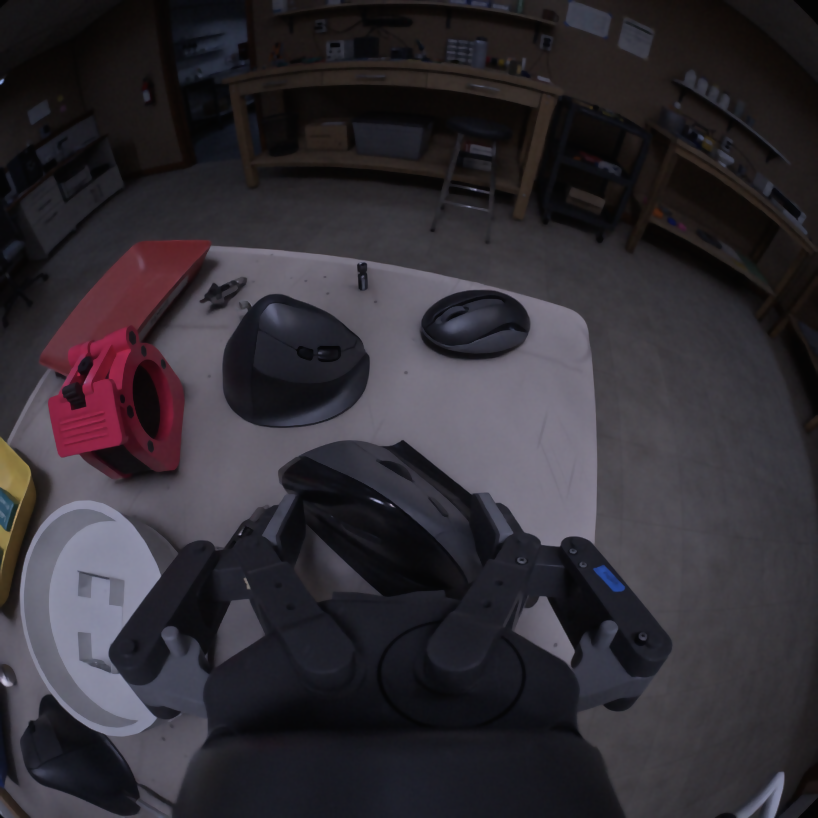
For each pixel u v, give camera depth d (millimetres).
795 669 495
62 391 120
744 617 734
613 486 1040
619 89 1284
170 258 296
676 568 879
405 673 61
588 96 1429
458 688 55
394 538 124
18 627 112
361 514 121
